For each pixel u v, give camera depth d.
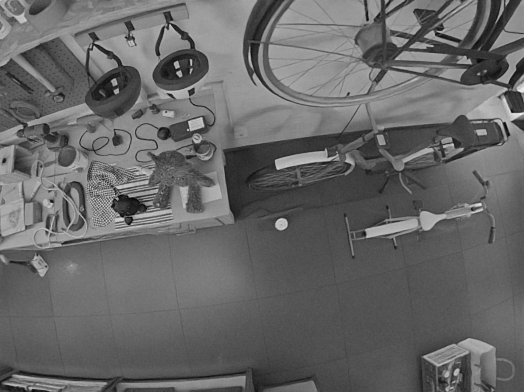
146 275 2.019
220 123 1.675
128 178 1.221
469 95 1.646
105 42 0.825
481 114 2.278
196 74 0.851
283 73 1.252
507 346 1.882
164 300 1.987
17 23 0.497
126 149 1.248
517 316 1.931
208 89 1.249
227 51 1.034
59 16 0.479
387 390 1.855
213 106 1.284
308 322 1.964
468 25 0.926
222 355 1.918
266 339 1.942
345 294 1.999
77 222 1.167
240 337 1.944
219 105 1.458
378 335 1.940
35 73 0.760
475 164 2.184
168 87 0.830
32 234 1.174
